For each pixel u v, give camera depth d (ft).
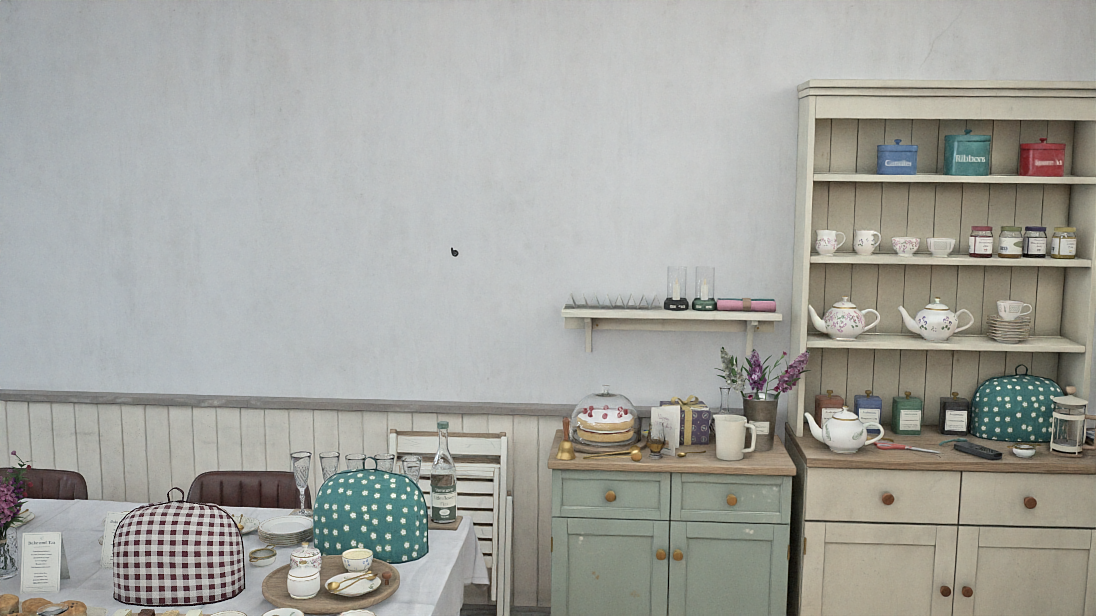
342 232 12.748
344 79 12.503
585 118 12.333
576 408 12.562
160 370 13.171
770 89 12.117
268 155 12.698
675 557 11.196
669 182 12.351
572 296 12.391
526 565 12.959
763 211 12.306
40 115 12.866
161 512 8.457
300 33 12.473
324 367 12.990
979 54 11.875
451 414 12.784
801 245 11.744
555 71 12.289
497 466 12.549
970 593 11.007
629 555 11.360
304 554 8.636
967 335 12.094
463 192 12.564
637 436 11.986
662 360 12.635
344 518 9.308
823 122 12.071
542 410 12.585
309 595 8.236
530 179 12.479
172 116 12.732
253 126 12.667
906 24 11.898
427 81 12.426
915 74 11.962
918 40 11.910
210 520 8.479
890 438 11.630
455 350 12.826
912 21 11.889
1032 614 11.122
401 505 9.311
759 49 12.068
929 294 12.229
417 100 12.465
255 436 13.027
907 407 11.892
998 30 11.824
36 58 12.775
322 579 8.621
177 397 12.989
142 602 8.353
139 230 12.954
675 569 11.315
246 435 13.035
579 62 12.253
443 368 12.868
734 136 12.220
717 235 12.386
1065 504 10.913
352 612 7.760
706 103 12.197
